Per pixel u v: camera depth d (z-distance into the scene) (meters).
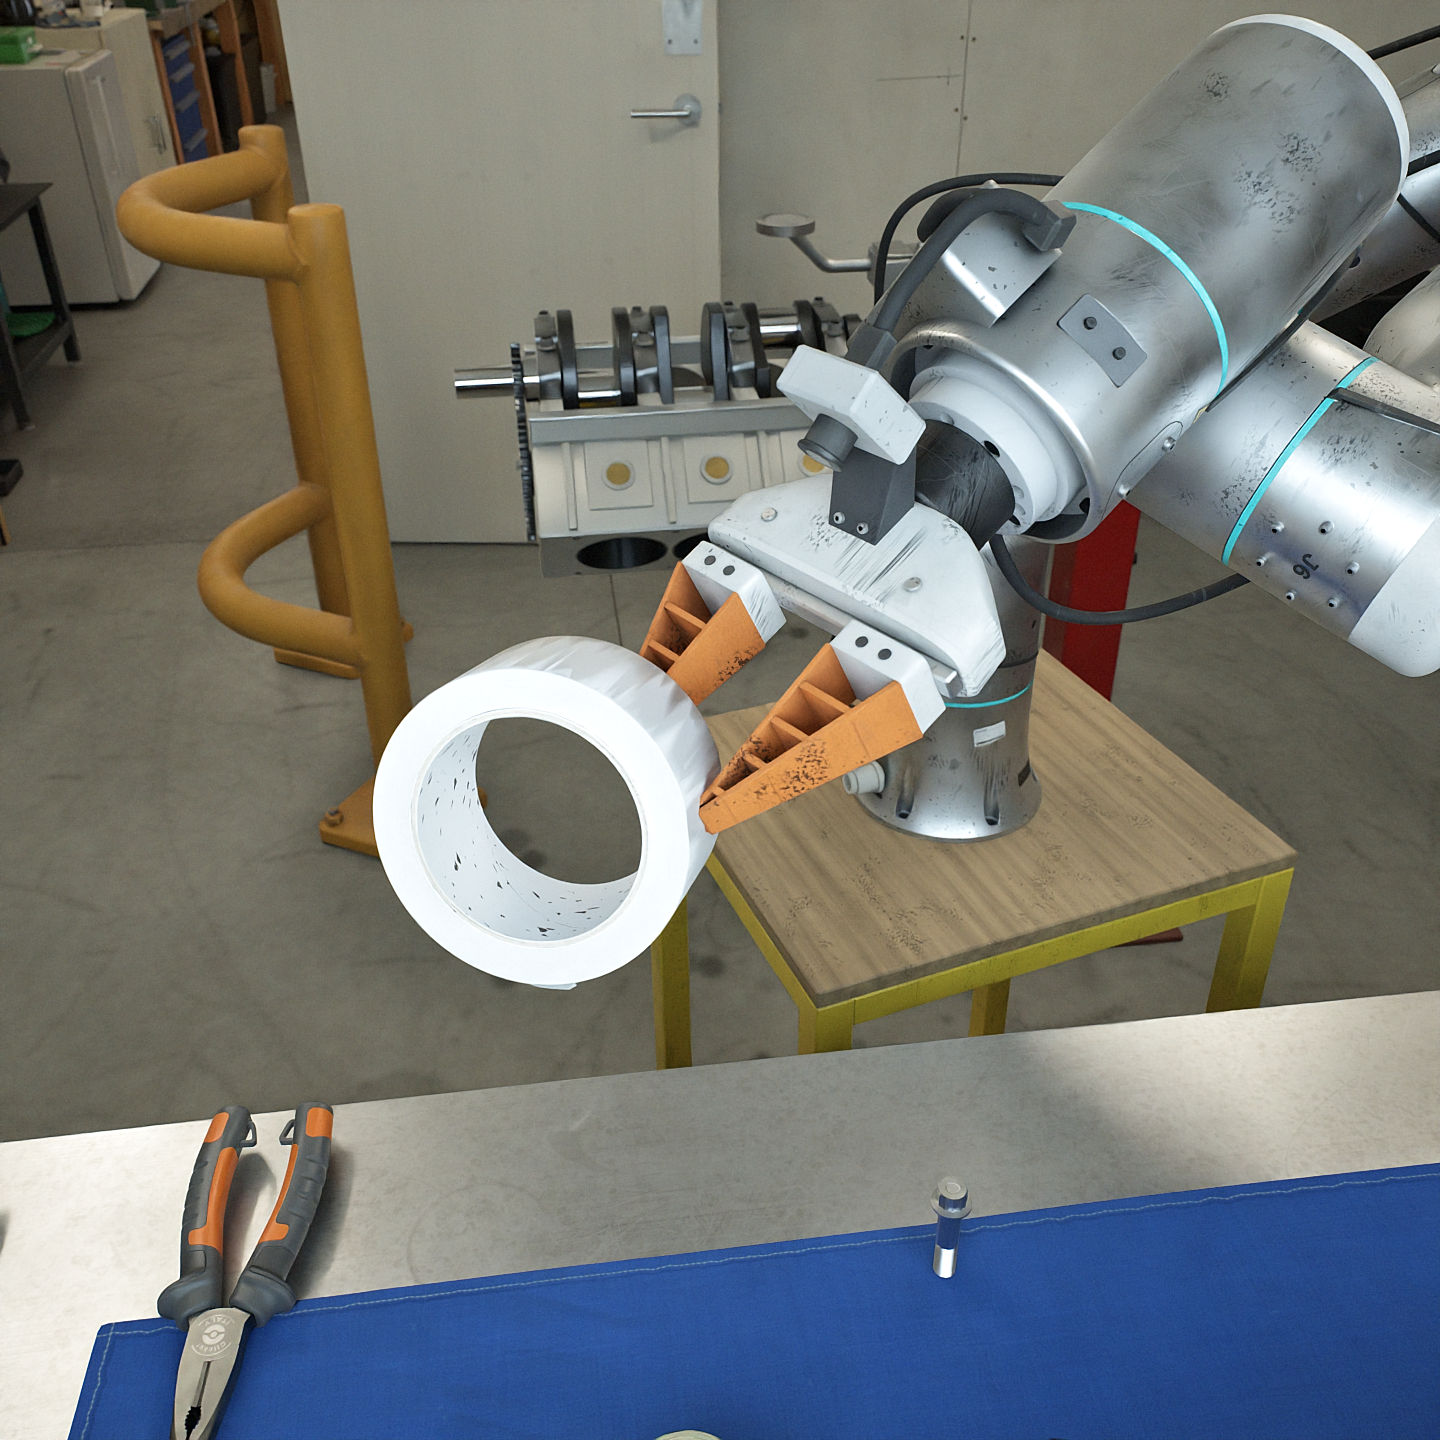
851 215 3.433
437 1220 0.731
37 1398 0.653
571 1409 0.642
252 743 2.828
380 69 3.028
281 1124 0.788
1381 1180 0.745
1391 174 0.523
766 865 1.134
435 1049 2.106
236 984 2.233
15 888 2.447
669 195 3.135
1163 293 0.482
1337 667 3.021
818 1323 0.677
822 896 1.100
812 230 1.814
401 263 3.240
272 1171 0.760
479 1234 0.724
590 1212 0.734
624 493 1.751
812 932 1.064
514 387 1.819
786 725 0.458
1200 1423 0.634
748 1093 0.801
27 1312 0.691
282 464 4.089
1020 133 3.385
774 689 2.977
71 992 2.224
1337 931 2.304
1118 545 2.057
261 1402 0.648
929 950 1.045
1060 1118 0.783
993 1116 0.785
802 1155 0.763
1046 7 3.249
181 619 3.283
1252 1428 0.632
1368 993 2.181
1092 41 3.300
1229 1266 0.701
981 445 0.490
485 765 2.748
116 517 3.782
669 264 3.214
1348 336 3.220
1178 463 0.584
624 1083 0.809
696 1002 2.182
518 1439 0.631
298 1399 0.649
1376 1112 0.785
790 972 1.058
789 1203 0.737
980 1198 0.738
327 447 2.190
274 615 2.439
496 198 3.156
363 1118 0.790
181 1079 2.064
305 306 2.077
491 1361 0.663
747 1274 0.700
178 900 2.412
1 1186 0.755
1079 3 3.254
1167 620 3.211
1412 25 3.377
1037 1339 0.669
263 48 9.319
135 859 2.511
